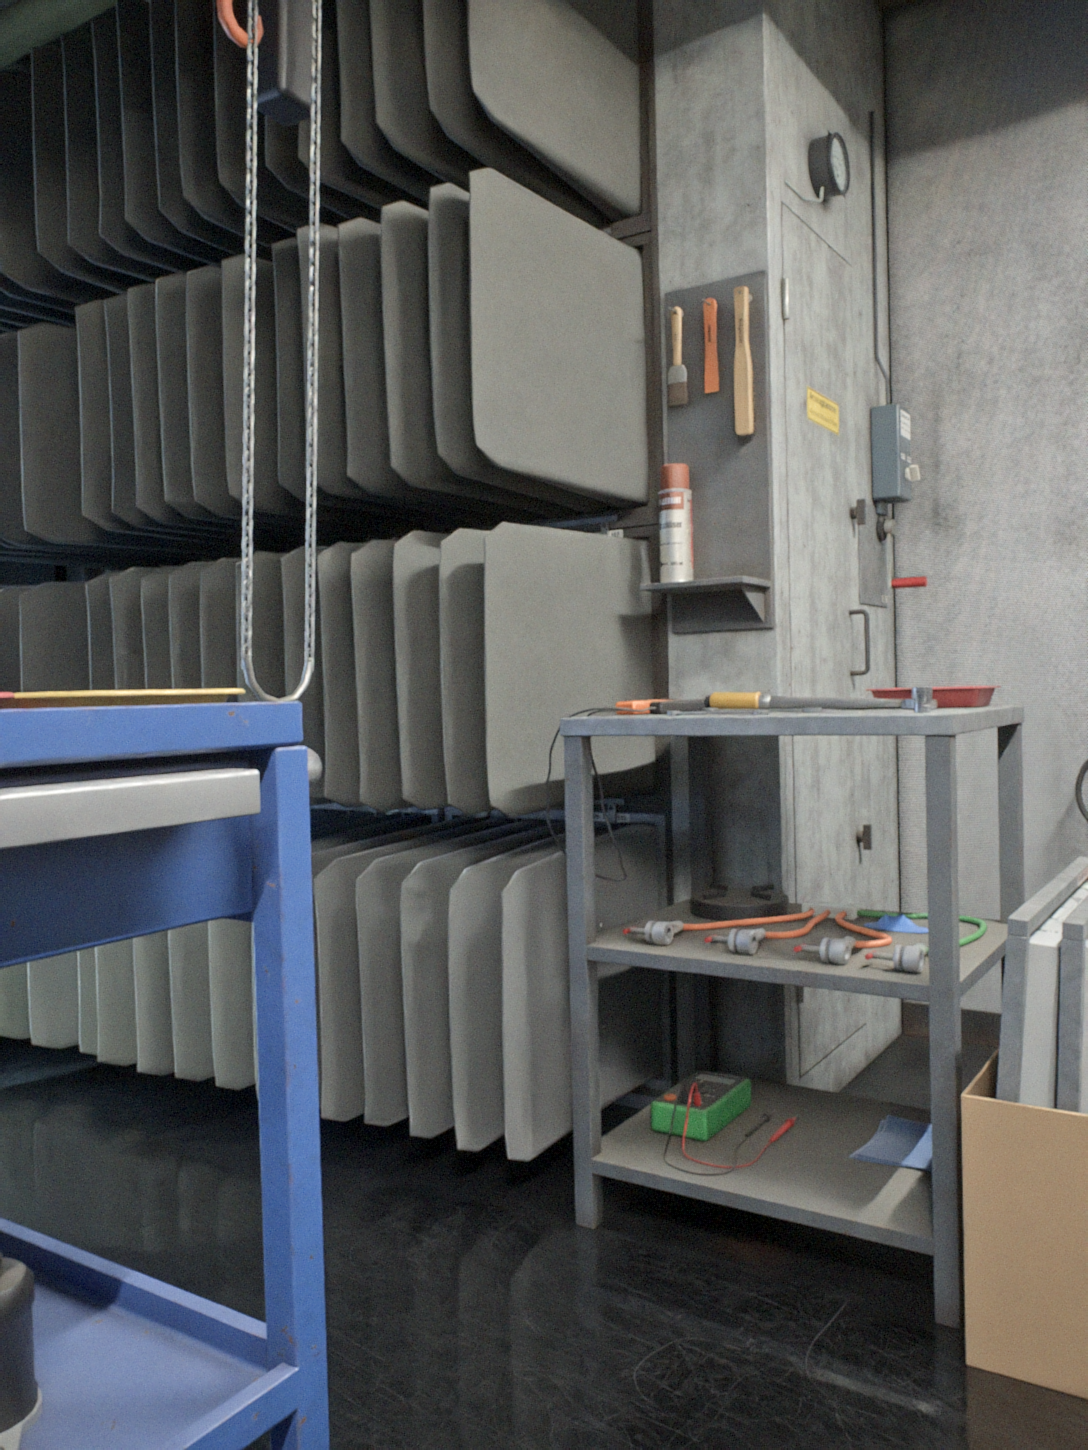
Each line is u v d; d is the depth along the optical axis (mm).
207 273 2359
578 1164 1929
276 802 644
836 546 2551
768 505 2244
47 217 2625
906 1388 1463
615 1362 1536
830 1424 1396
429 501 2306
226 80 2285
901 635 2915
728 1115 2042
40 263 2751
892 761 2902
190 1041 2470
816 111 2473
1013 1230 1472
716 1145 1957
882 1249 1825
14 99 2710
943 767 1578
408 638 2084
